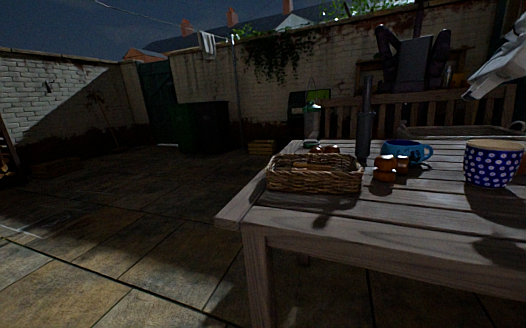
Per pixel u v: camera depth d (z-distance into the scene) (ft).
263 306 1.649
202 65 12.841
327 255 1.354
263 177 2.008
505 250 0.963
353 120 5.474
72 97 12.734
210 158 11.589
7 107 10.317
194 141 12.648
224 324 3.033
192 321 3.110
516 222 1.139
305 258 3.860
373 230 1.154
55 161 11.153
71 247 5.001
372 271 3.714
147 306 3.397
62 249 4.956
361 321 2.944
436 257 0.951
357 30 9.505
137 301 3.498
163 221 5.750
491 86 1.368
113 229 5.578
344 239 1.095
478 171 1.492
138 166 11.082
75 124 12.920
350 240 1.086
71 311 3.425
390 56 6.651
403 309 3.066
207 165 10.375
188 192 7.440
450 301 3.131
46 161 11.751
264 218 1.332
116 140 14.414
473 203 1.345
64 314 3.383
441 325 2.832
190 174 9.273
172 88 14.348
